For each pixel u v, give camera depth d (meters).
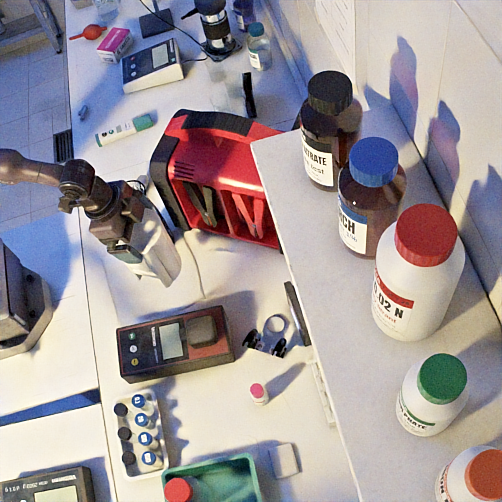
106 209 0.923
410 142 0.725
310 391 1.114
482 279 0.623
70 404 2.079
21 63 3.084
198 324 1.120
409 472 0.540
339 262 0.661
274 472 1.038
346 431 0.570
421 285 0.492
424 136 0.683
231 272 1.263
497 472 0.419
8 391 1.288
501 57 0.437
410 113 0.709
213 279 1.262
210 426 1.109
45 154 2.710
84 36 1.691
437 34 0.546
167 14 1.699
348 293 0.641
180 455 1.089
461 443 0.544
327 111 0.596
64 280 1.410
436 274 0.488
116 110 1.551
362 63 0.856
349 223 0.605
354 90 0.949
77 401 2.081
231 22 1.656
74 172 0.860
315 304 0.641
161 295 1.261
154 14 1.627
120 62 1.645
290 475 1.033
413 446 0.551
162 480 1.017
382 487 0.537
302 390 1.117
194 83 1.554
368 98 0.886
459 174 0.607
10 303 1.226
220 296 1.240
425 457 0.544
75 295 1.385
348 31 0.868
